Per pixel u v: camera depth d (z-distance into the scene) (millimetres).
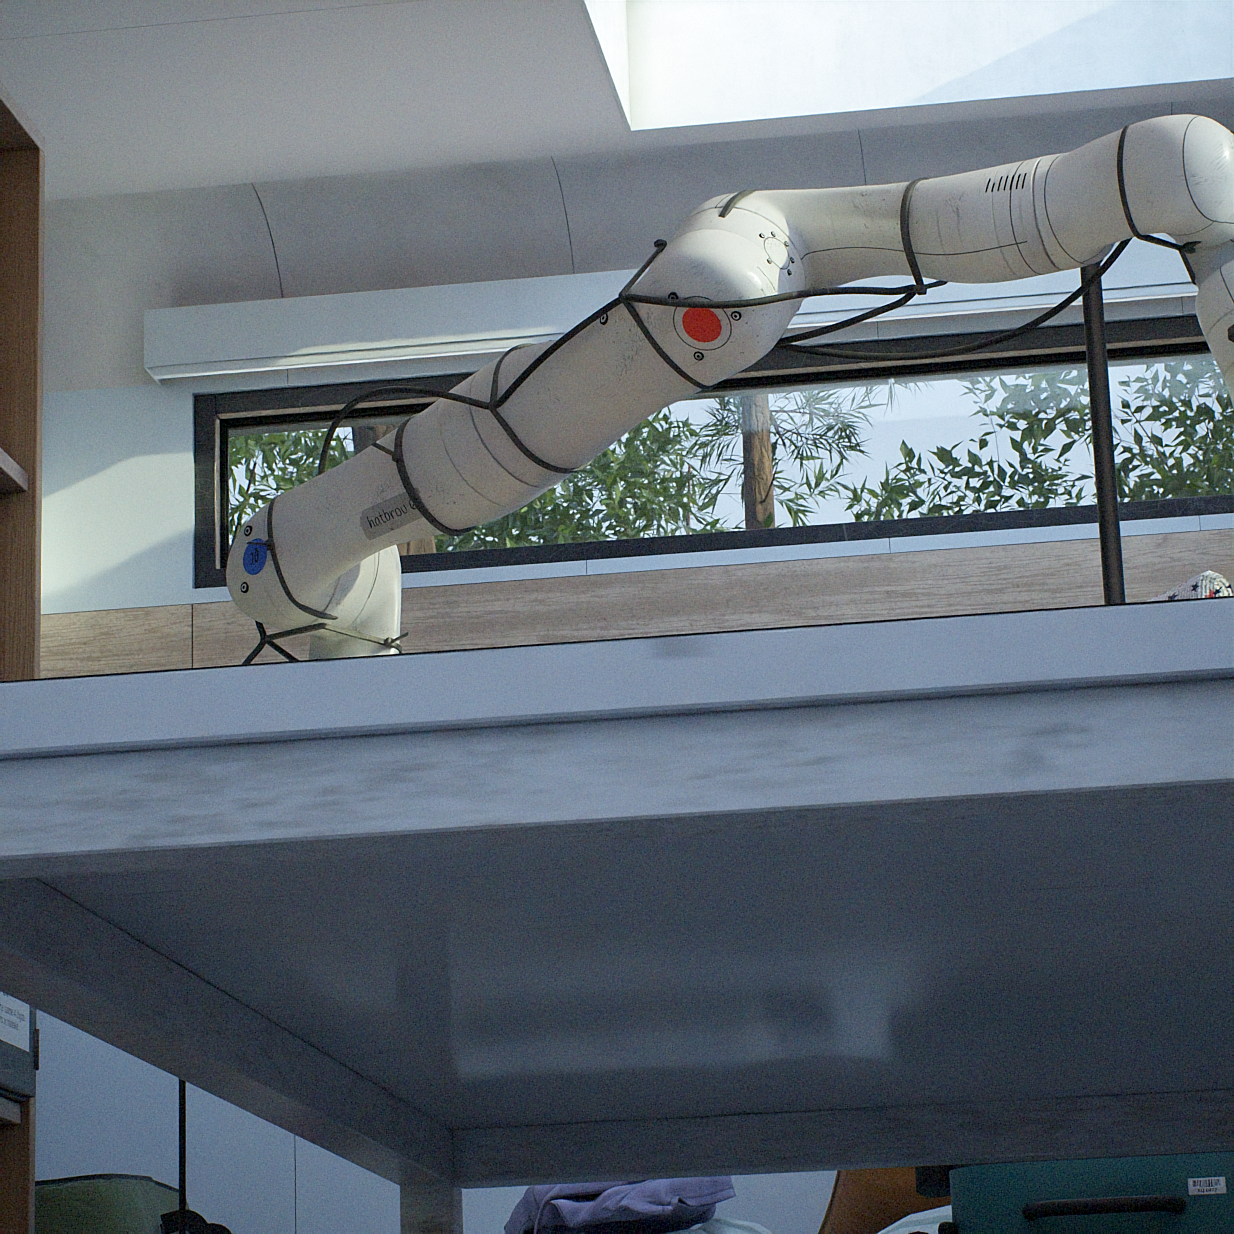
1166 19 4444
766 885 1904
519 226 4701
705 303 2154
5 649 3178
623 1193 3843
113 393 4802
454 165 4602
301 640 4672
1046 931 2079
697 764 1504
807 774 1496
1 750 1538
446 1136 2884
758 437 32707
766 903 1957
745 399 32876
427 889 1881
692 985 2227
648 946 2080
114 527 4751
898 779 1490
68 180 4605
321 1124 2482
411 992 2214
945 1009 2364
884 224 2157
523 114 4449
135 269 4775
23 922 1781
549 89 4377
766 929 2038
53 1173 4533
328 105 4400
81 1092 4555
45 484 4781
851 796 1491
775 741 1501
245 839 1522
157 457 4768
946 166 4604
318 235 4727
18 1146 3058
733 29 4523
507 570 4657
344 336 4685
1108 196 2052
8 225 3287
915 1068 2646
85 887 1841
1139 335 4632
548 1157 2892
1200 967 2229
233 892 1869
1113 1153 2851
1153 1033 2510
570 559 4662
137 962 1988
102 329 4810
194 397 4798
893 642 1495
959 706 1494
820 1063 2601
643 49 4533
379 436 14256
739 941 2074
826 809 1496
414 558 4693
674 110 4505
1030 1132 2844
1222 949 2165
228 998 2191
